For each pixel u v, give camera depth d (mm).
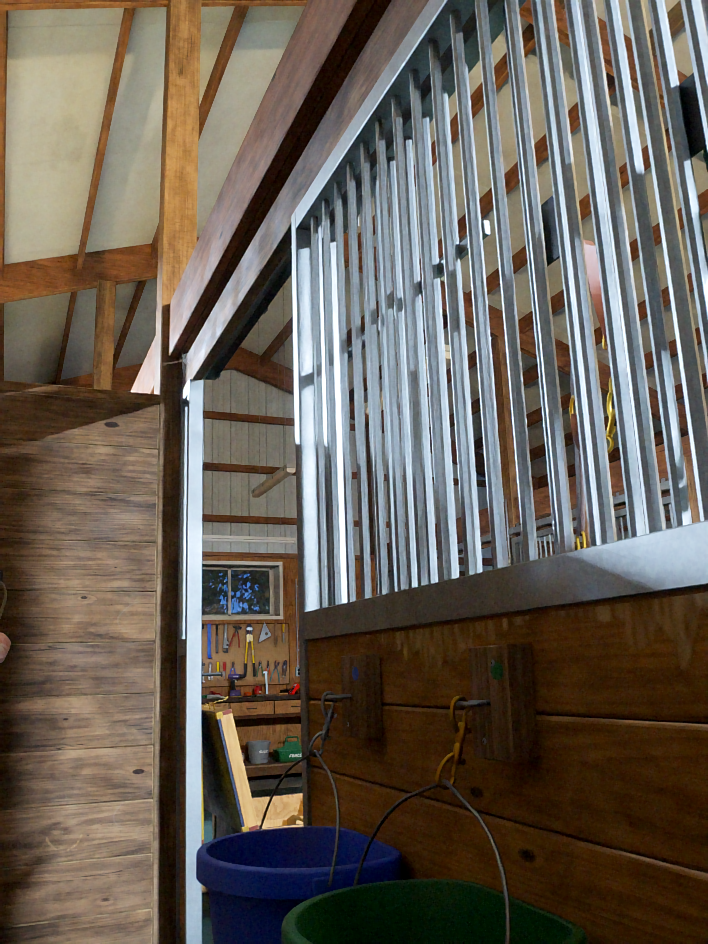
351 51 1670
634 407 872
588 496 1044
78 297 7290
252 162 2195
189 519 2981
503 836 1035
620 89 1025
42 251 6242
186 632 2890
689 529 768
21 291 6225
